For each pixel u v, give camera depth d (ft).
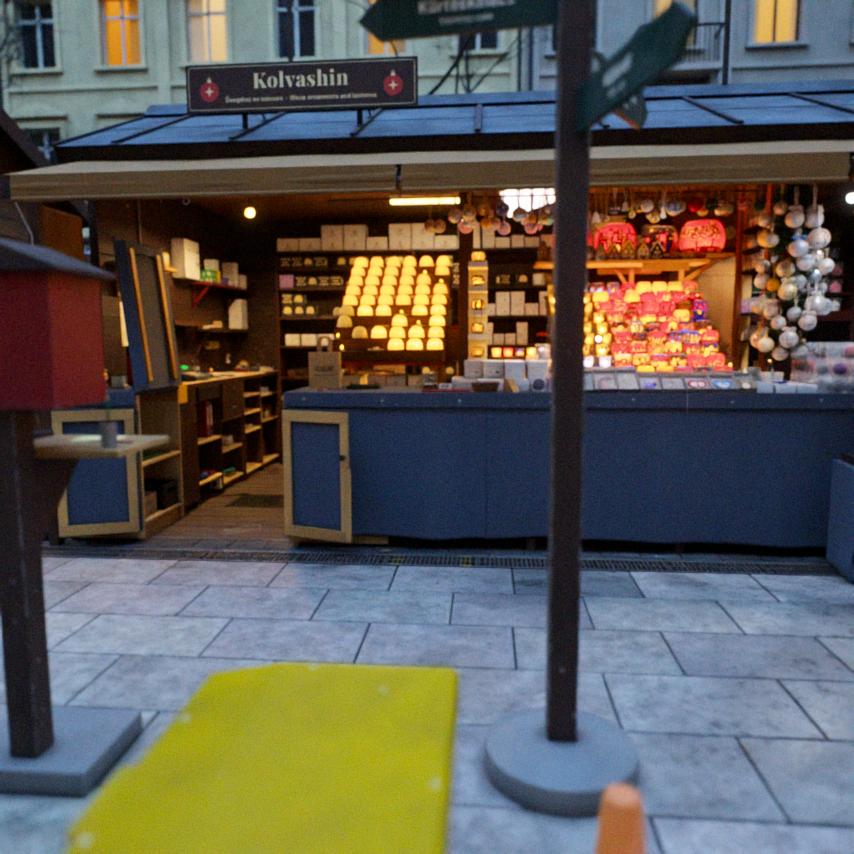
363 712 3.927
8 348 5.765
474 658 8.720
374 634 9.449
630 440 12.698
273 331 22.899
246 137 14.482
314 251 21.661
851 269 17.799
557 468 6.025
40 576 6.281
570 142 5.711
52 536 13.629
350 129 14.894
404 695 4.113
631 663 8.568
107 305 15.307
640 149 12.740
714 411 12.507
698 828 5.664
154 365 14.125
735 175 11.064
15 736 6.247
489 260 22.012
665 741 6.899
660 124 13.698
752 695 7.780
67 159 14.647
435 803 3.152
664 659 8.671
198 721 3.958
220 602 10.635
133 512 13.519
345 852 2.851
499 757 6.210
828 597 10.723
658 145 13.498
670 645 9.062
